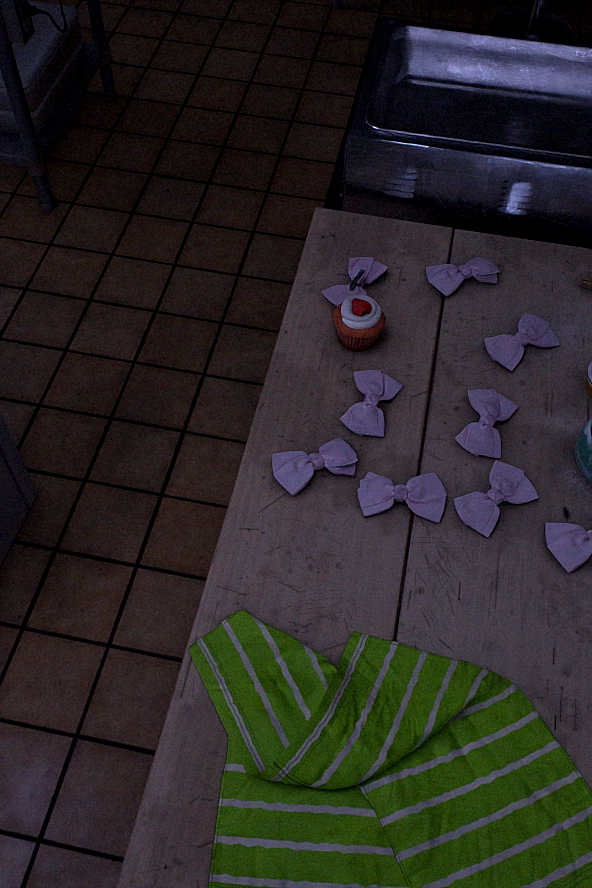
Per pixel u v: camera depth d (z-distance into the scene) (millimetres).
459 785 870
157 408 2226
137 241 2600
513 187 1340
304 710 909
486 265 1300
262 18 3363
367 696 914
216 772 876
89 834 1627
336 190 1673
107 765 1701
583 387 1185
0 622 1875
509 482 1071
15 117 2386
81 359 2319
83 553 1975
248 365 2319
